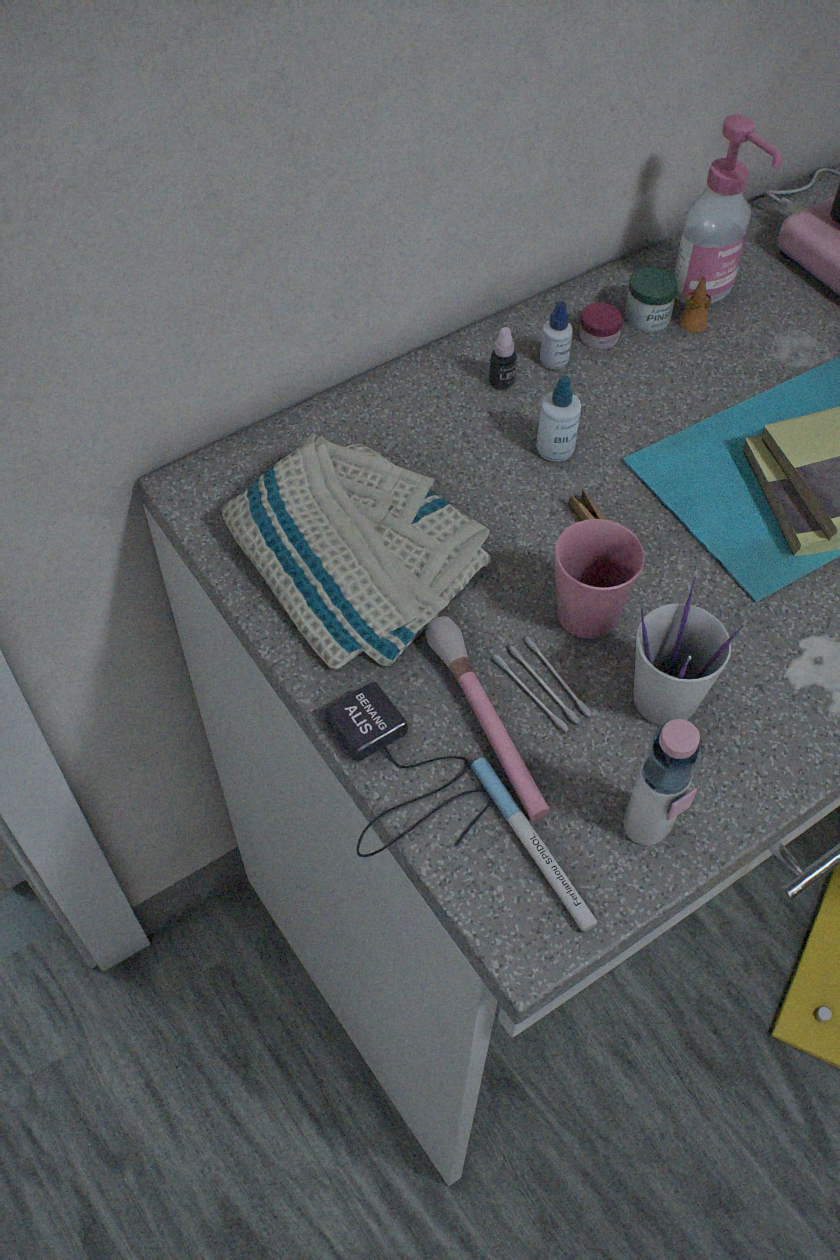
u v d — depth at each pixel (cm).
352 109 79.4
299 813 99.6
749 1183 134.6
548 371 99.3
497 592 86.3
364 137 81.8
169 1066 142.6
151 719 117.8
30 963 149.8
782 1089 140.8
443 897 73.1
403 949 89.3
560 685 81.8
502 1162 136.3
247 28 70.4
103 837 128.3
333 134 80.1
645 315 100.8
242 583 86.7
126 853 133.7
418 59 79.5
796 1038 143.2
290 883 124.1
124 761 120.2
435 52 79.8
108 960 147.7
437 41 79.2
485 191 92.4
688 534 89.4
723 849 74.8
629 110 95.0
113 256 76.9
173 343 85.3
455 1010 83.8
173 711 119.0
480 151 89.0
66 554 94.3
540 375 99.0
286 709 84.3
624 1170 135.7
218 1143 137.4
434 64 80.6
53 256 74.2
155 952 150.9
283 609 85.4
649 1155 136.6
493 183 92.3
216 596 86.8
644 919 72.2
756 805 76.6
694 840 75.2
